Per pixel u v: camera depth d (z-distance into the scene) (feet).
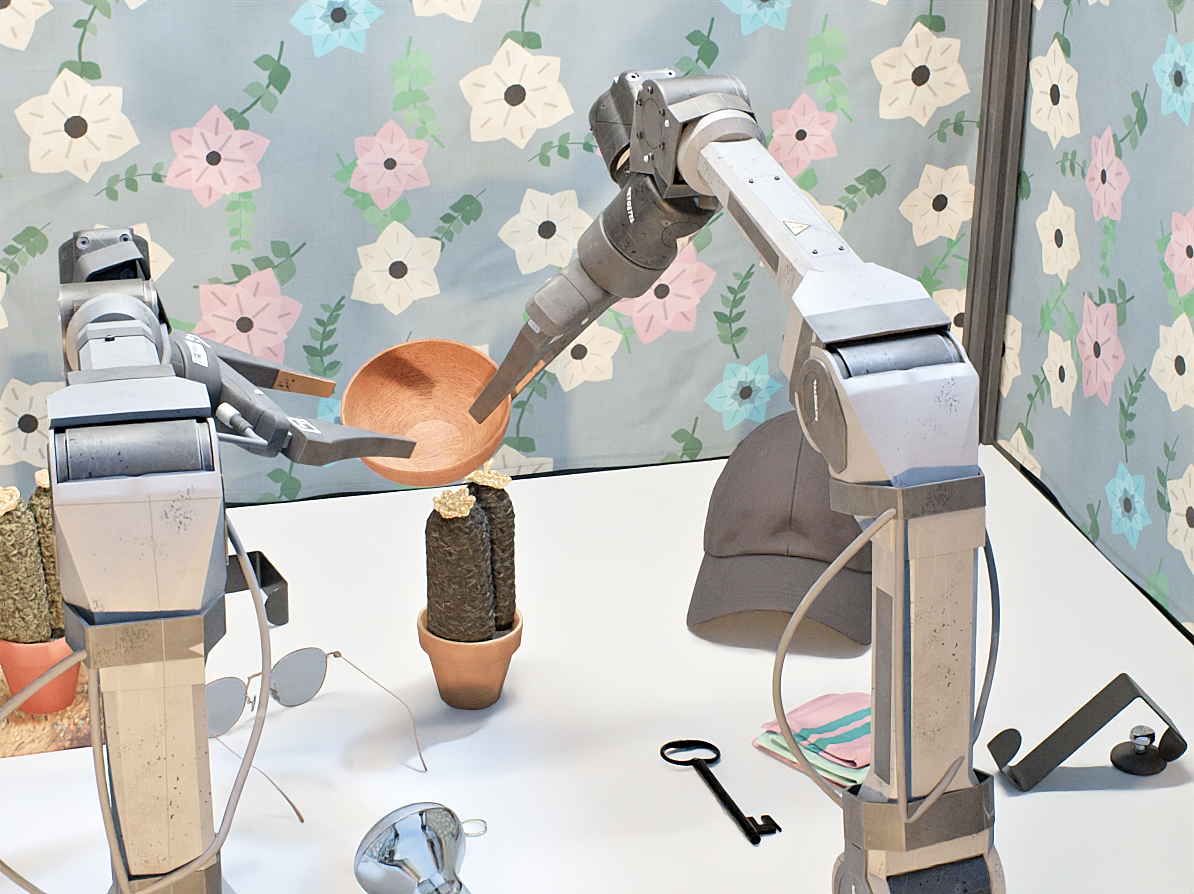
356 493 7.474
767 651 6.199
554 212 6.839
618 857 5.320
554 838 5.384
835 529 6.326
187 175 6.503
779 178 4.605
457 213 6.734
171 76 6.374
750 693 6.000
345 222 6.673
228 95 6.431
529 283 6.905
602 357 7.066
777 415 7.330
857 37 6.864
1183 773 5.668
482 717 5.865
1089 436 6.780
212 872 3.845
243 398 4.879
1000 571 6.636
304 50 6.431
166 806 3.754
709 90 4.800
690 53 6.739
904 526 4.052
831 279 4.310
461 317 6.868
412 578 6.526
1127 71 6.333
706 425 7.240
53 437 3.667
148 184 6.468
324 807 5.475
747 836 5.380
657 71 5.067
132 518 3.622
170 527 3.635
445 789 5.561
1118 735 5.831
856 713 5.834
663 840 5.386
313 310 6.750
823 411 4.184
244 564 3.973
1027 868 5.296
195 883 3.826
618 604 6.418
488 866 5.275
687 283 7.029
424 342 5.579
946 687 4.192
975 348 7.259
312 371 6.824
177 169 6.487
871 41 6.873
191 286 6.638
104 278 4.688
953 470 4.125
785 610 6.108
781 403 7.318
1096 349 6.686
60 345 6.578
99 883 5.158
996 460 7.317
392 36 6.478
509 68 6.619
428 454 5.561
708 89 4.801
